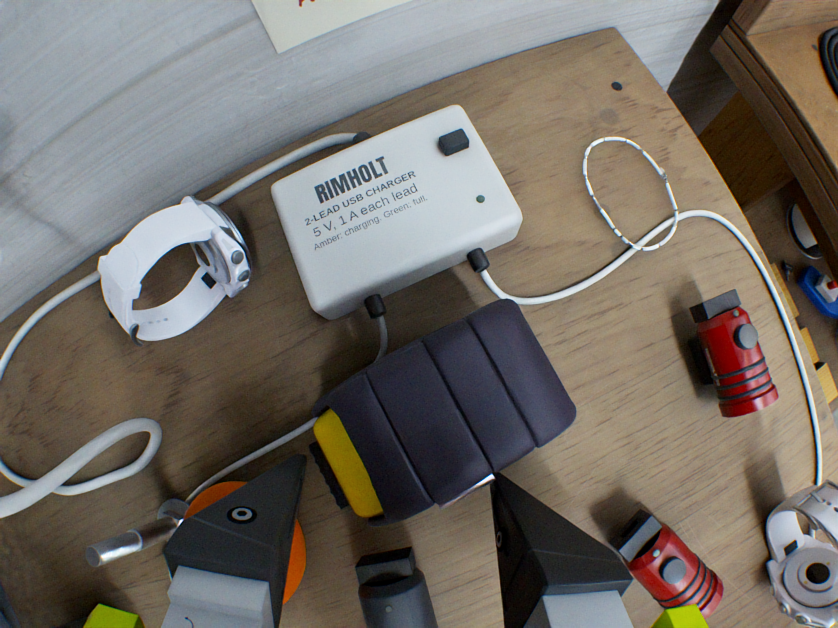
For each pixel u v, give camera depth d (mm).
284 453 199
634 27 239
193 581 84
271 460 198
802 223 838
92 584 192
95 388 211
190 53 146
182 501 190
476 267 188
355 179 187
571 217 209
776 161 297
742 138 323
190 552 87
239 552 91
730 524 177
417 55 206
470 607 181
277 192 189
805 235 840
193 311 207
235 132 202
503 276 206
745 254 199
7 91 111
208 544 91
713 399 189
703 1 226
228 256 180
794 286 871
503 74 226
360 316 207
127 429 145
